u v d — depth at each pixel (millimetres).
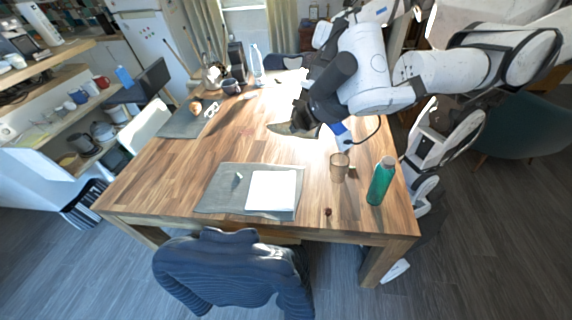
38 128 1423
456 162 1896
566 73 2298
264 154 1047
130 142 1237
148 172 1021
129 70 2598
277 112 1293
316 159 997
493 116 1487
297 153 1034
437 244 1425
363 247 1333
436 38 620
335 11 2387
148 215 869
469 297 1211
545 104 1281
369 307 1215
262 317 1220
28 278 1471
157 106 1433
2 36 1218
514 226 1468
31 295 1393
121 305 1315
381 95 287
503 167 1819
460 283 1261
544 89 2448
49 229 1733
